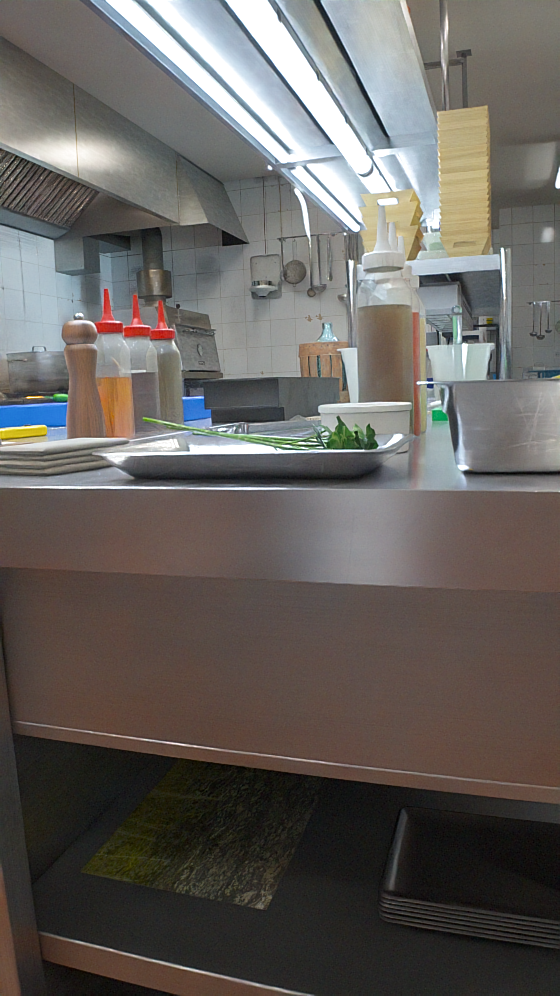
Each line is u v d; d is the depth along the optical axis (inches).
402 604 20.74
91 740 24.92
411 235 81.29
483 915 25.32
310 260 213.04
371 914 27.75
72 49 128.30
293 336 220.09
